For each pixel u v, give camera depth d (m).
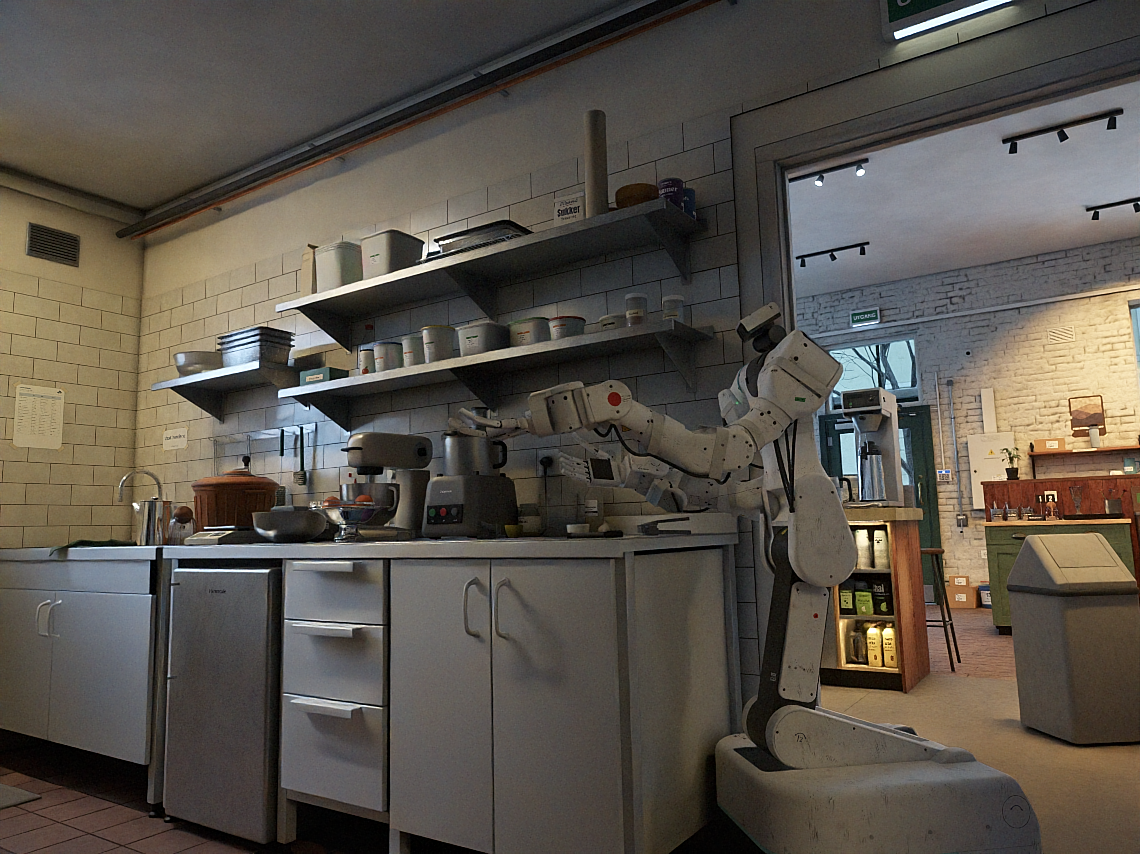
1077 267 8.432
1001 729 3.538
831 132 2.292
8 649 3.312
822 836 1.623
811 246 8.209
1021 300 8.700
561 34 2.877
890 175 6.575
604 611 1.767
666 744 1.895
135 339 4.257
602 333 2.316
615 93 2.722
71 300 4.006
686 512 2.189
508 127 2.976
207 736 2.502
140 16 2.743
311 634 2.241
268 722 2.360
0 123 3.417
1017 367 8.654
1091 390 8.259
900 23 2.168
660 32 2.644
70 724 2.982
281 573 2.443
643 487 2.177
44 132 3.501
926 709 3.950
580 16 2.802
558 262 2.735
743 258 2.407
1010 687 4.416
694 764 2.006
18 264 3.827
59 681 3.056
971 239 8.122
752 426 1.709
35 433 3.813
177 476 3.957
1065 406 8.382
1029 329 8.621
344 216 3.448
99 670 2.905
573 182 2.776
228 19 2.770
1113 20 1.932
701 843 2.302
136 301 4.280
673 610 1.988
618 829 1.699
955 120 2.165
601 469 2.148
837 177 6.587
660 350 2.525
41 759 3.443
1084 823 2.428
